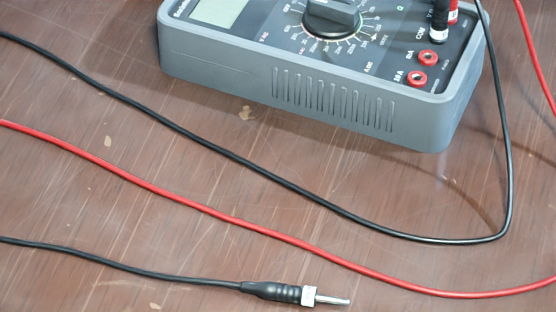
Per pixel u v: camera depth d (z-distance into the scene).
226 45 0.790
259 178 0.774
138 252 0.737
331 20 0.800
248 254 0.737
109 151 0.786
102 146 0.789
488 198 0.765
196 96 0.817
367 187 0.770
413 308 0.714
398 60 0.784
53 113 0.806
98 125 0.800
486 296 0.717
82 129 0.798
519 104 0.815
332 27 0.796
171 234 0.746
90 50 0.843
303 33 0.798
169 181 0.771
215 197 0.764
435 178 0.775
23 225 0.749
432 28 0.788
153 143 0.791
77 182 0.770
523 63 0.839
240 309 0.713
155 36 0.851
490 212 0.758
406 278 0.727
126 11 0.867
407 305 0.715
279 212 0.757
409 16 0.810
